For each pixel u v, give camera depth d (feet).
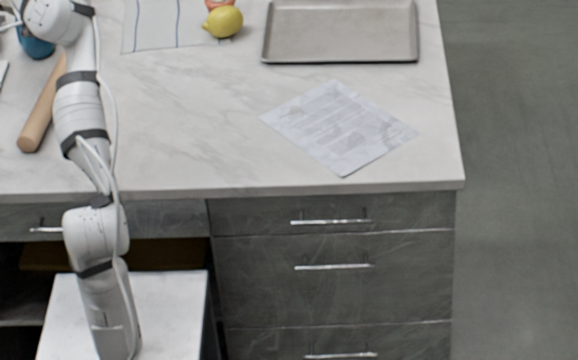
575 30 14.033
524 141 12.145
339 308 7.997
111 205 6.096
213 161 7.352
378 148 7.494
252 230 7.502
